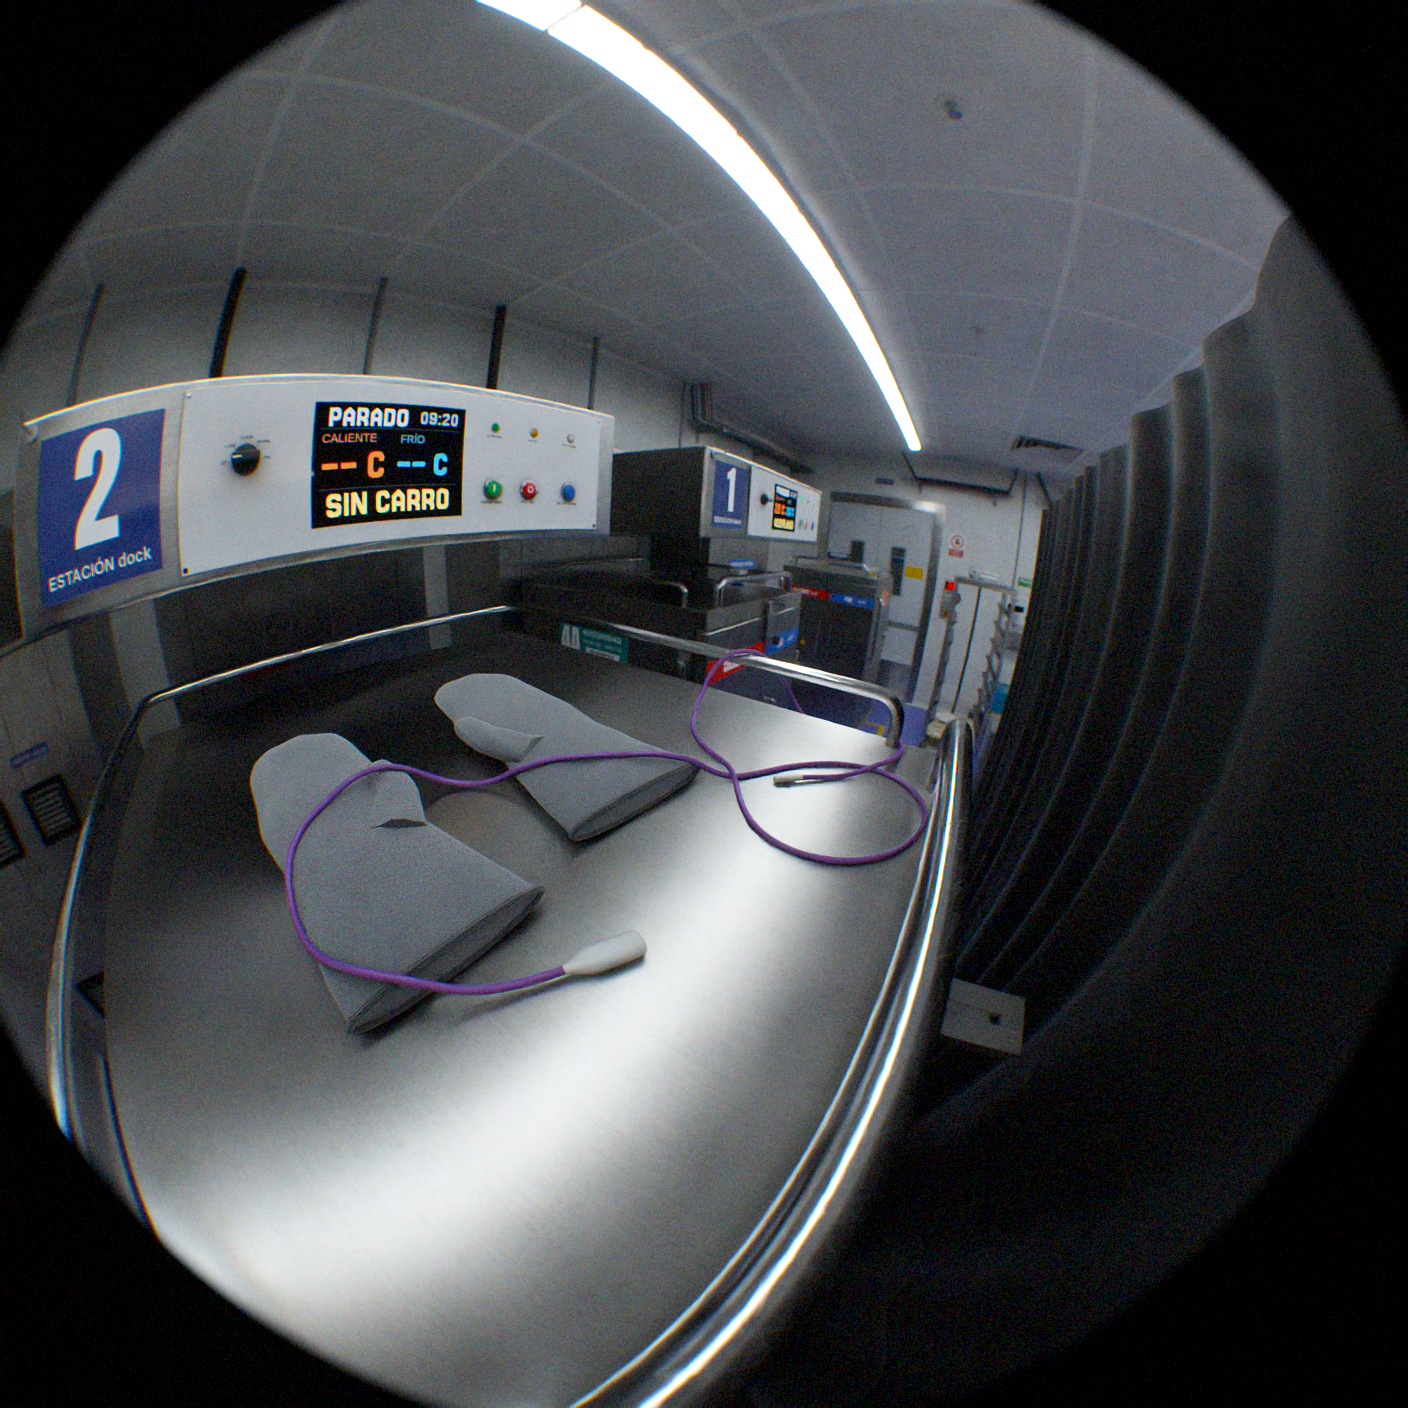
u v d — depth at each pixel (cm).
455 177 47.6
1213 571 10.4
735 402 289.3
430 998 15.3
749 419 335.7
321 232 46.5
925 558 397.2
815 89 25.1
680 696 54.7
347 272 72.6
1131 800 16.5
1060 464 242.1
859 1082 8.0
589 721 42.5
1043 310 79.8
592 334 171.8
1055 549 56.0
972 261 72.0
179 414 15.3
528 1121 10.7
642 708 50.5
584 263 105.8
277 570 78.7
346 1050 10.9
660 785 33.4
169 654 55.1
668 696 54.5
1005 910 35.2
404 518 41.7
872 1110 6.9
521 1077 12.6
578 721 41.2
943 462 355.8
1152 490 18.7
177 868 14.9
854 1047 14.7
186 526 20.3
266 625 79.4
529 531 58.1
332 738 32.9
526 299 128.3
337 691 48.1
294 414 26.3
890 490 396.5
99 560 12.2
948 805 20.4
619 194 68.1
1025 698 64.9
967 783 22.4
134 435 11.6
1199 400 9.4
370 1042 11.9
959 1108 16.7
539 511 58.0
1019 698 74.0
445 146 34.7
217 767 27.0
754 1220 7.3
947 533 376.1
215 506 22.5
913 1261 6.6
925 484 373.8
